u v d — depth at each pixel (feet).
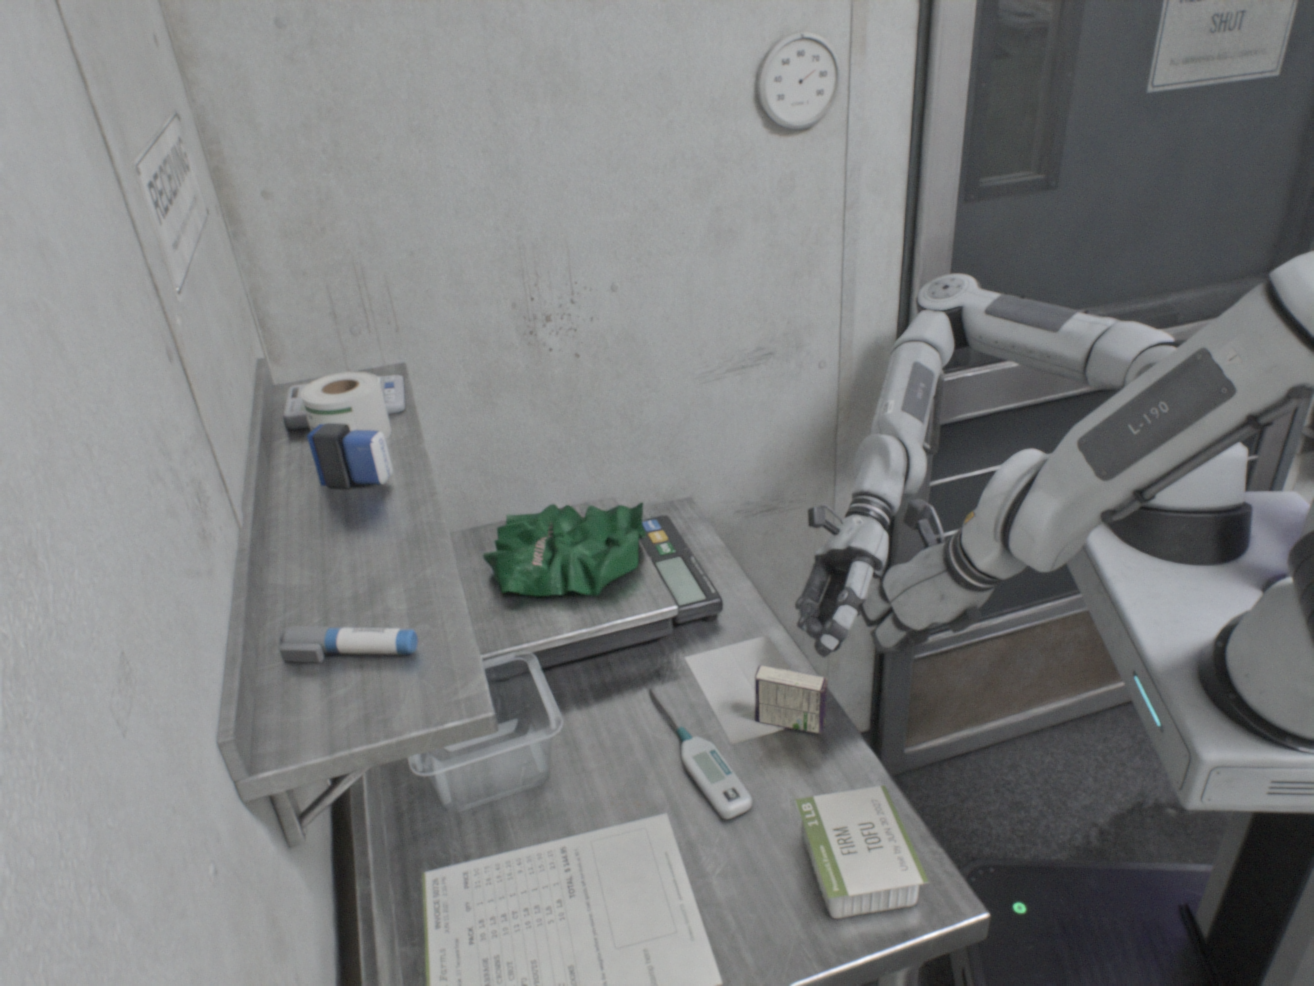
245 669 2.447
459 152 4.375
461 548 4.831
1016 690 7.466
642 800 3.678
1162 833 6.878
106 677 1.594
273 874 2.430
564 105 4.421
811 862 3.390
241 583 2.711
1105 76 5.144
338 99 4.119
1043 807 7.141
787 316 5.323
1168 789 7.212
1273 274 2.048
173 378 2.549
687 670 4.301
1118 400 2.351
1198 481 3.914
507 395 5.023
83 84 2.299
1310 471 7.434
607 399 5.219
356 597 2.844
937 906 3.210
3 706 1.220
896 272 5.408
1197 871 5.613
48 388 1.623
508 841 3.552
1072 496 2.428
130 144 2.660
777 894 3.288
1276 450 7.005
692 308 5.118
